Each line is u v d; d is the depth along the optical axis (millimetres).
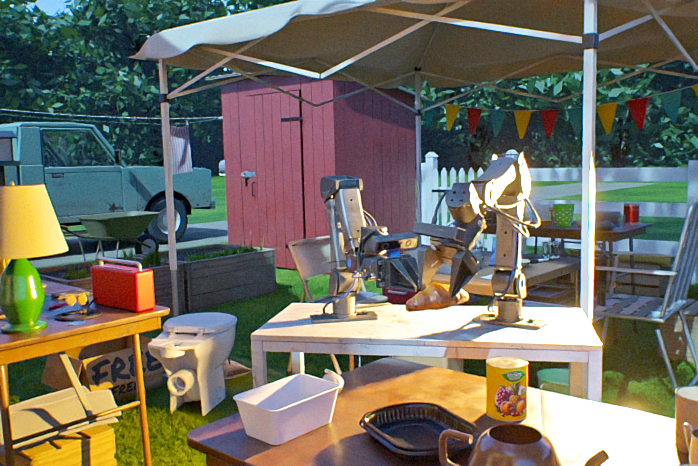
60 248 2017
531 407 1318
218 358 3398
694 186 6108
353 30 4121
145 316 2213
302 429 1210
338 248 1887
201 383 3298
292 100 7231
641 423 1228
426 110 5520
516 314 1815
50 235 1990
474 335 1728
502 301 1819
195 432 1237
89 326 2071
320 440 1188
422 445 1155
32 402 2521
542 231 4508
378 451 1138
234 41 3218
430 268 1553
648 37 4206
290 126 7295
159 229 10117
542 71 4892
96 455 2382
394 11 2679
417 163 5610
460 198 1490
